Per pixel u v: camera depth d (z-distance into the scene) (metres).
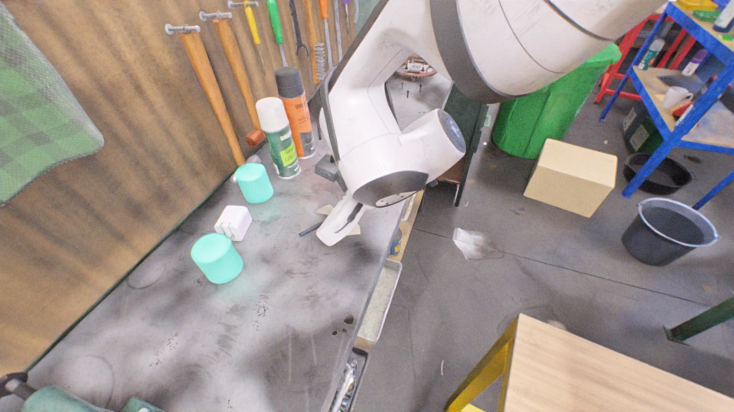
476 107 1.383
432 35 0.199
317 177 0.768
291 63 0.883
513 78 0.182
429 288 1.469
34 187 0.406
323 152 0.842
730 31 1.505
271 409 0.423
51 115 0.298
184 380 0.450
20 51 0.275
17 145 0.295
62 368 0.463
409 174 0.357
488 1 0.157
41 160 0.314
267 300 0.537
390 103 0.408
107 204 0.498
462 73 0.193
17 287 0.414
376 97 0.368
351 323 0.506
